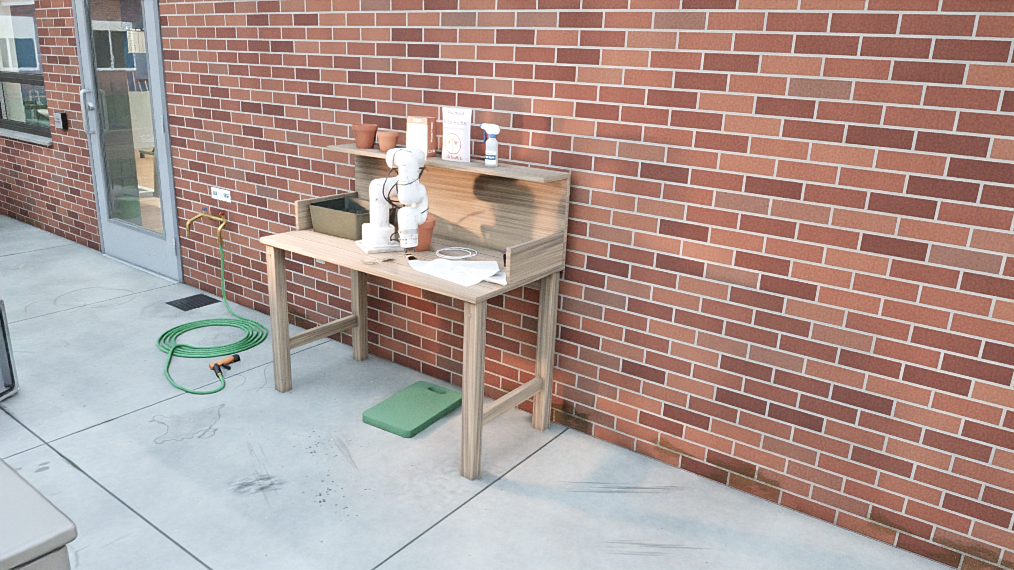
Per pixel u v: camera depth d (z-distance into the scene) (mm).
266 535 2381
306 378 3551
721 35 2424
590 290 2963
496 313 3291
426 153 3115
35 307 4327
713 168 2544
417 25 3193
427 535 2422
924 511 2369
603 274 2909
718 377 2710
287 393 3386
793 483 2624
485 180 3090
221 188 4378
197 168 4488
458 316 3436
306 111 3758
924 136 2135
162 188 4775
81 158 5414
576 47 2756
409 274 2735
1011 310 2098
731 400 2699
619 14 2623
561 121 2867
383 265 2837
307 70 3685
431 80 3215
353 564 2265
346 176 3685
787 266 2466
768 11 2318
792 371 2536
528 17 2851
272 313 3287
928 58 2084
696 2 2449
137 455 2808
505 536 2434
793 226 2424
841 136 2273
